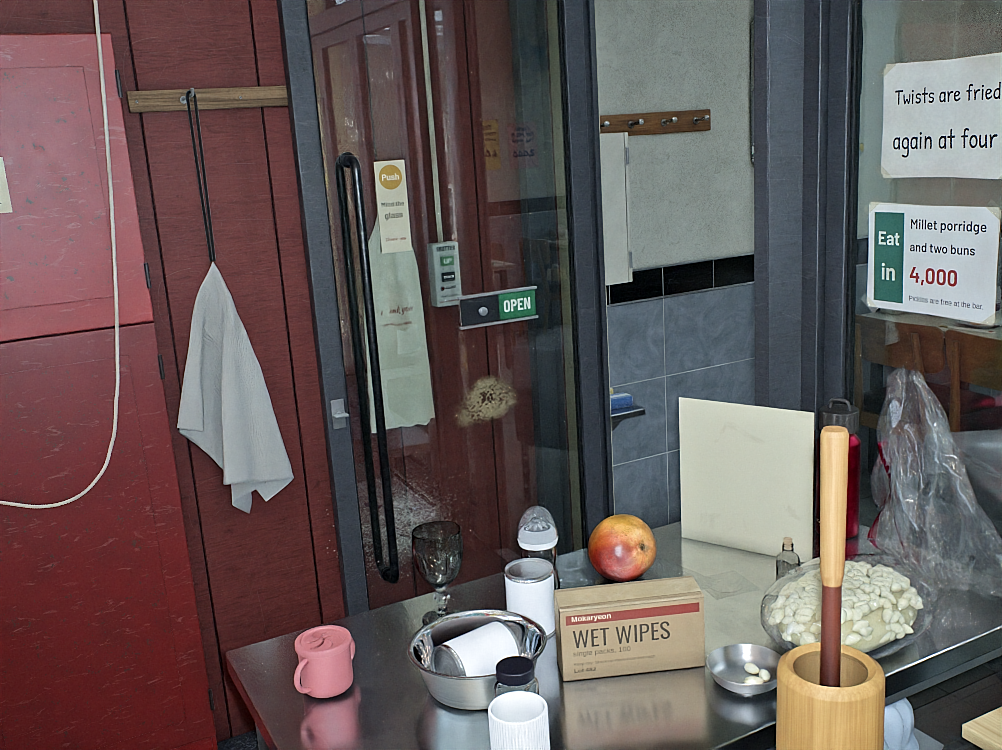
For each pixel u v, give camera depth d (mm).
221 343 2557
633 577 1783
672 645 1509
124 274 2363
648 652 1508
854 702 969
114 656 2518
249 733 2869
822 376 2219
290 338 2717
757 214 2086
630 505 4030
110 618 2496
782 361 2151
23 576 2380
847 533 1936
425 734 1397
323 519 2862
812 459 1798
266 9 2529
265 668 1600
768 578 1801
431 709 1457
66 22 2324
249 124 2562
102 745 2545
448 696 1440
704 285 4001
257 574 2798
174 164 2494
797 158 2065
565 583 1831
